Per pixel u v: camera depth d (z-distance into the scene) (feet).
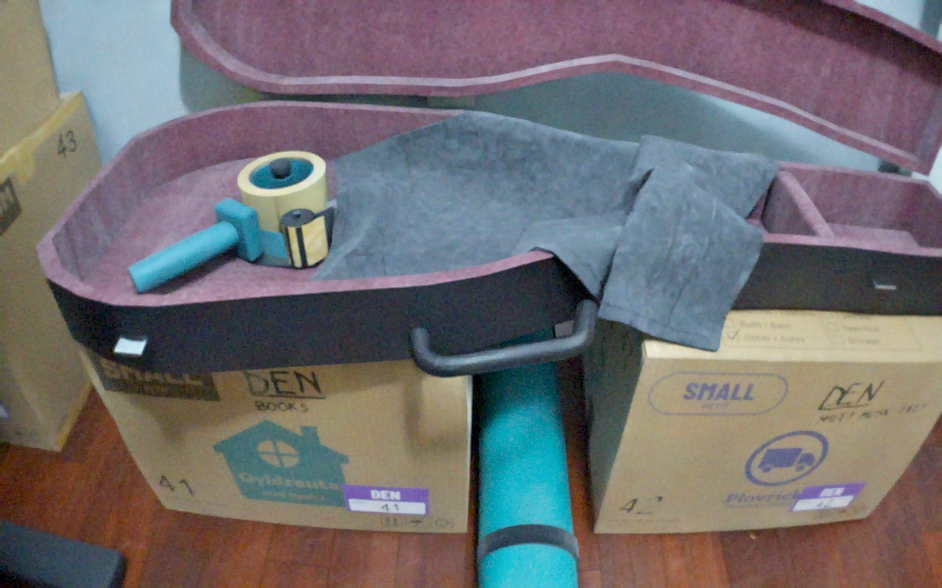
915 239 2.383
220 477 2.335
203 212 2.397
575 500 2.694
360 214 2.144
